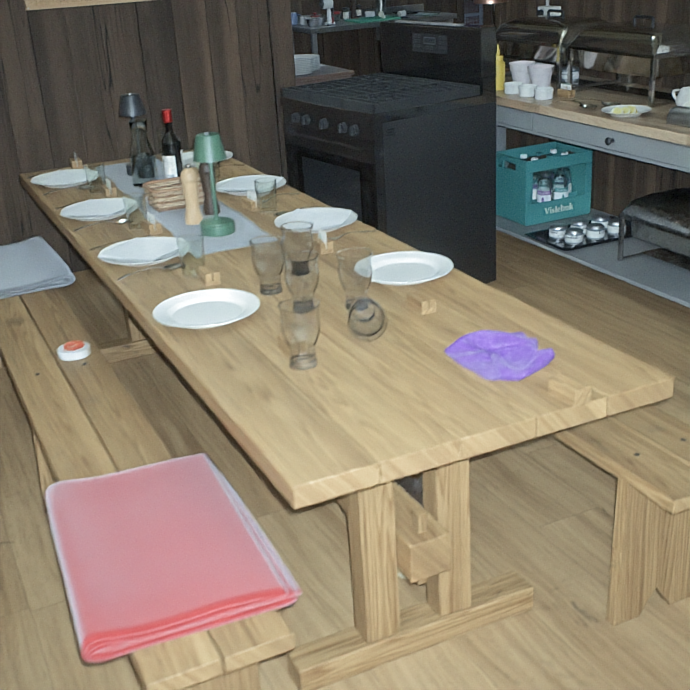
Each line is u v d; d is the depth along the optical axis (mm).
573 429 2527
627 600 2521
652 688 2326
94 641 1803
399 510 2430
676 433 2478
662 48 4238
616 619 2526
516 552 2845
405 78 4889
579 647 2467
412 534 2332
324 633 2568
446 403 2025
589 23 4845
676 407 3609
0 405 3958
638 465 2347
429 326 2414
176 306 2612
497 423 1932
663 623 2532
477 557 2833
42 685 2455
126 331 4623
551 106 4480
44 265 3945
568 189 5277
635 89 4665
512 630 2538
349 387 2122
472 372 2156
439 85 4684
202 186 3455
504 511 3043
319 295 2663
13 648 2590
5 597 2793
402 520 2389
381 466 1824
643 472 2317
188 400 3899
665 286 4182
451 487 2370
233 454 3474
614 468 2371
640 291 4715
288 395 2103
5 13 4944
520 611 2590
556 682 2360
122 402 2829
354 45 9202
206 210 3476
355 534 2330
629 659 2418
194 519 2179
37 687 2450
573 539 2888
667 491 2236
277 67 5607
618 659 2420
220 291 2677
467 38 4540
